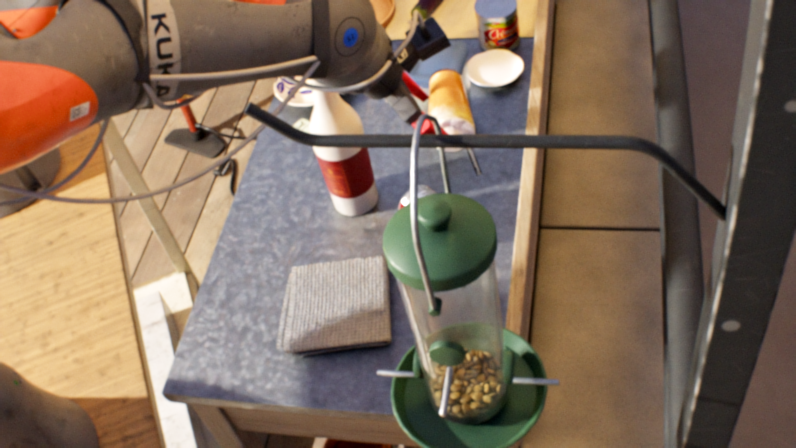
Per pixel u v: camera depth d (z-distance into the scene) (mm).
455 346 593
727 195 493
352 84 1006
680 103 1085
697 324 866
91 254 1522
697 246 937
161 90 834
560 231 1439
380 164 1471
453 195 579
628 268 1365
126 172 2067
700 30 2942
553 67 1723
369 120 1551
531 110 1369
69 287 1476
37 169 1644
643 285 1339
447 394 601
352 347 1219
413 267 542
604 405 1212
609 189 1483
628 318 1303
